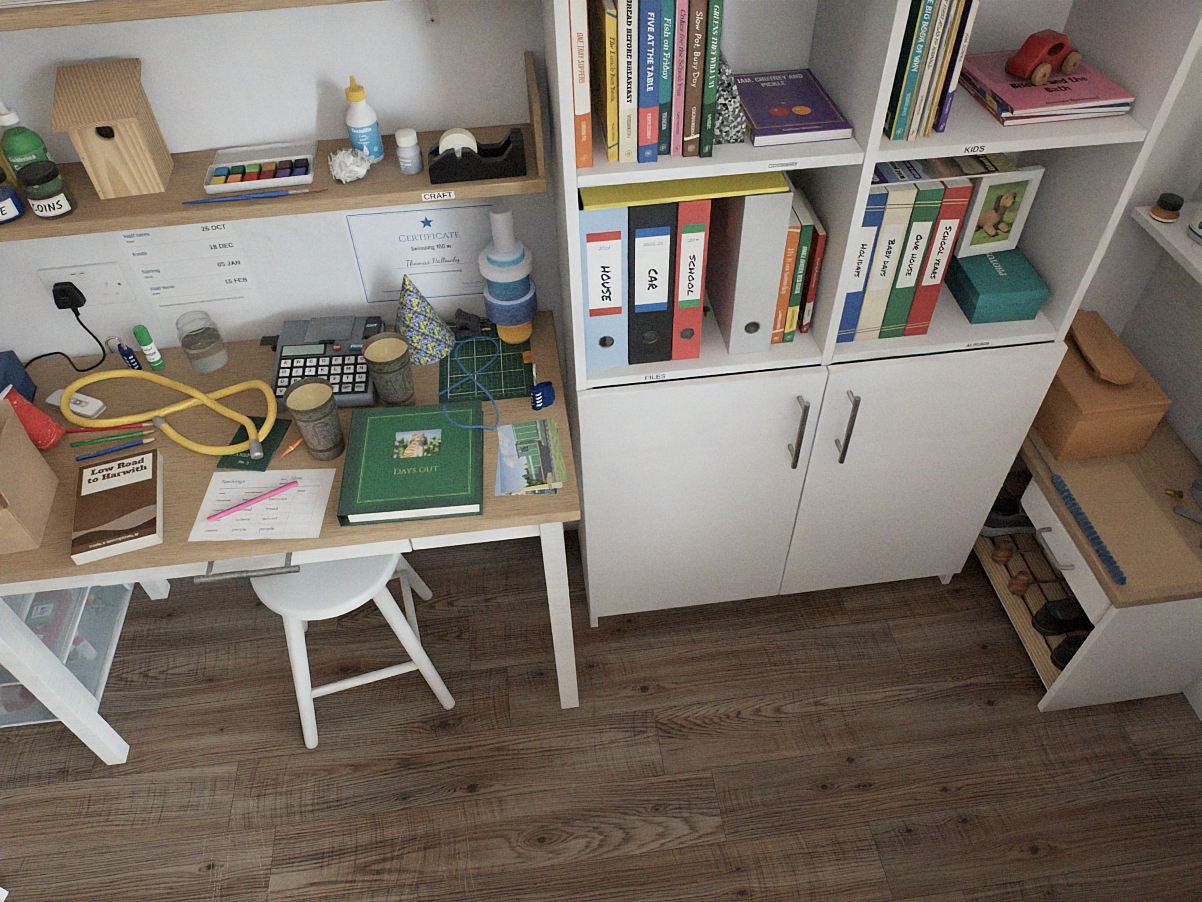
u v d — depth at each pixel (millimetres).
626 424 1564
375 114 1357
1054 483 1754
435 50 1375
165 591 2160
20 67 1313
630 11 1095
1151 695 1915
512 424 1527
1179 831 1721
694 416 1571
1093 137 1279
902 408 1626
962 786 1797
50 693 1639
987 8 1408
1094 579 1645
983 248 1603
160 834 1767
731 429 1609
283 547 1365
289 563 1410
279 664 2033
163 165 1358
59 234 1307
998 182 1500
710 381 1521
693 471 1682
